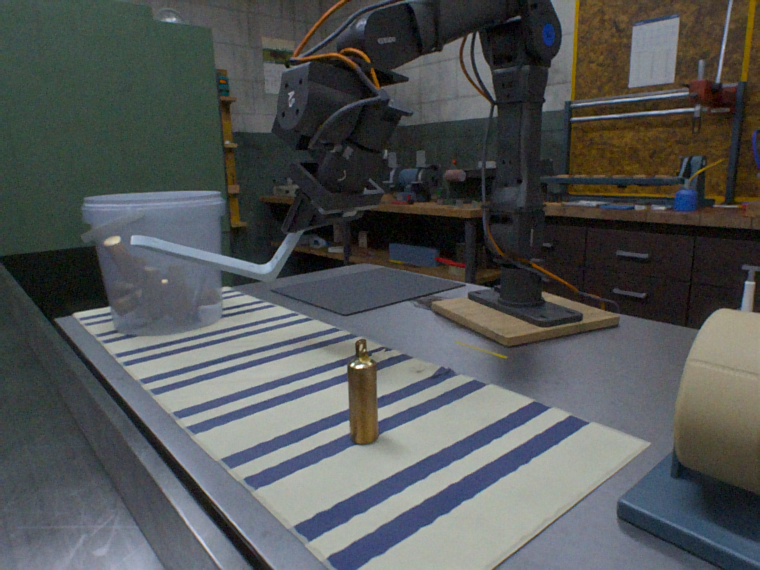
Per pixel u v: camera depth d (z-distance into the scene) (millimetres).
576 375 582
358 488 388
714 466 314
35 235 1369
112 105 1440
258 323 802
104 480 390
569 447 436
